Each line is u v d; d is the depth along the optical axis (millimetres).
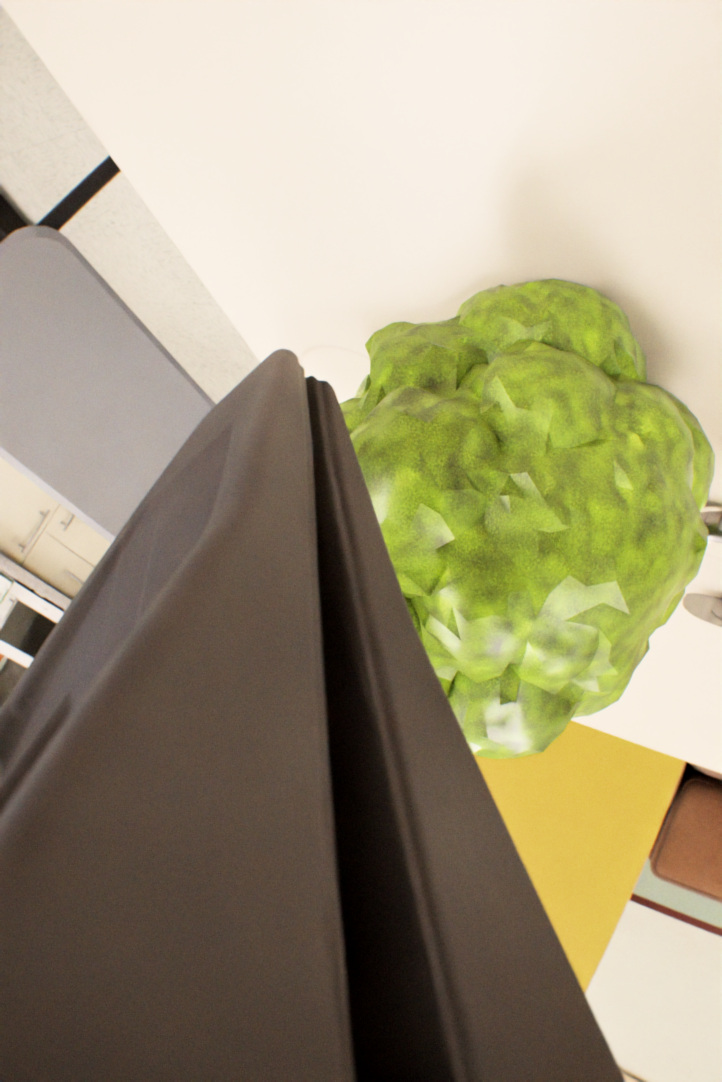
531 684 171
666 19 118
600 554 153
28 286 578
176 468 61
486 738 177
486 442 157
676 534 162
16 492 2051
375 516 56
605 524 153
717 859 1933
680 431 166
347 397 340
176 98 204
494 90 155
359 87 172
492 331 174
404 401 163
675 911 2112
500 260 210
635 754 1110
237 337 1958
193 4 165
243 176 227
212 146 219
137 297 2018
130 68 198
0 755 52
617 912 1010
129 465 724
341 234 234
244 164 221
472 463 154
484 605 153
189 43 180
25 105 1374
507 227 196
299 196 225
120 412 696
